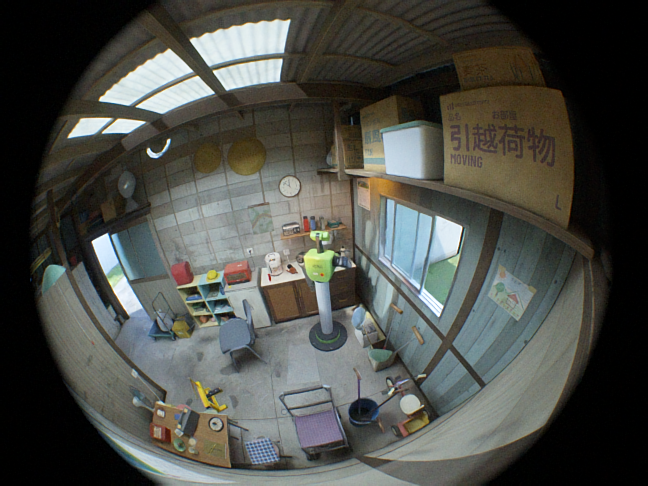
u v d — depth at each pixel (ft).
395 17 0.934
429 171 2.040
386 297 6.762
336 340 7.338
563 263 0.820
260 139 6.527
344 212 8.746
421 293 4.795
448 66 1.937
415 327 4.877
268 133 6.508
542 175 0.578
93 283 5.297
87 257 4.900
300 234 7.965
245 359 6.615
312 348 7.198
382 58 2.462
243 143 6.206
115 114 1.110
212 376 5.548
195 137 5.655
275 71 2.997
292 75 3.366
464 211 2.814
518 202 0.902
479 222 2.512
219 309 8.191
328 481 0.647
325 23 1.189
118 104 1.063
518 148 0.737
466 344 2.864
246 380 5.634
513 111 0.608
